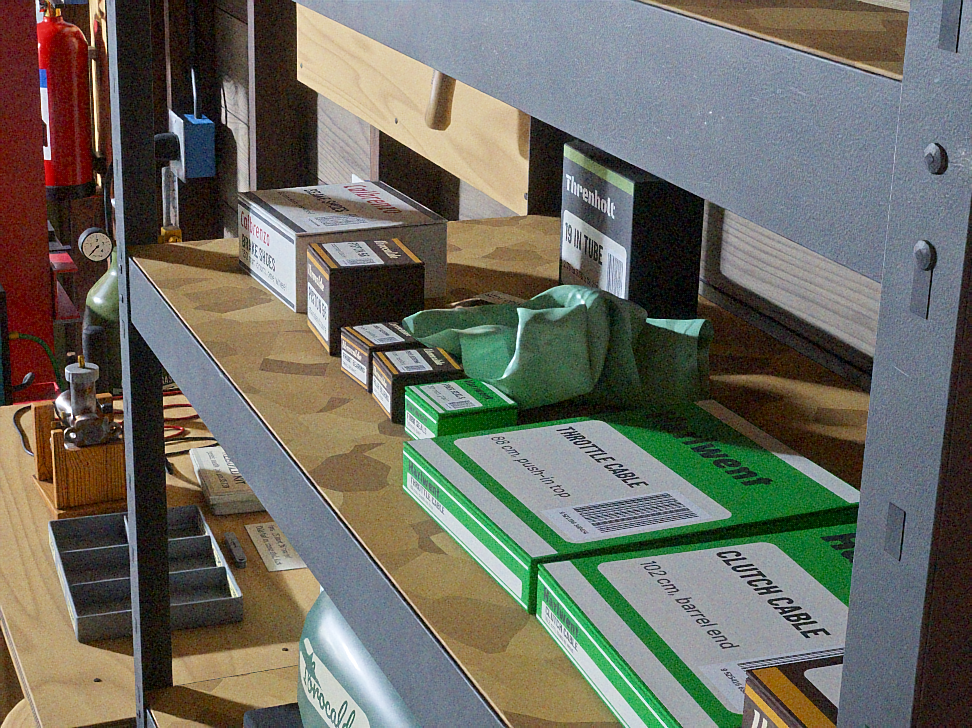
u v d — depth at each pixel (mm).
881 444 547
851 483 1174
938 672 545
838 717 585
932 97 506
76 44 3970
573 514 1033
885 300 537
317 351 1395
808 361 1404
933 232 512
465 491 1061
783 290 1654
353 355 1325
